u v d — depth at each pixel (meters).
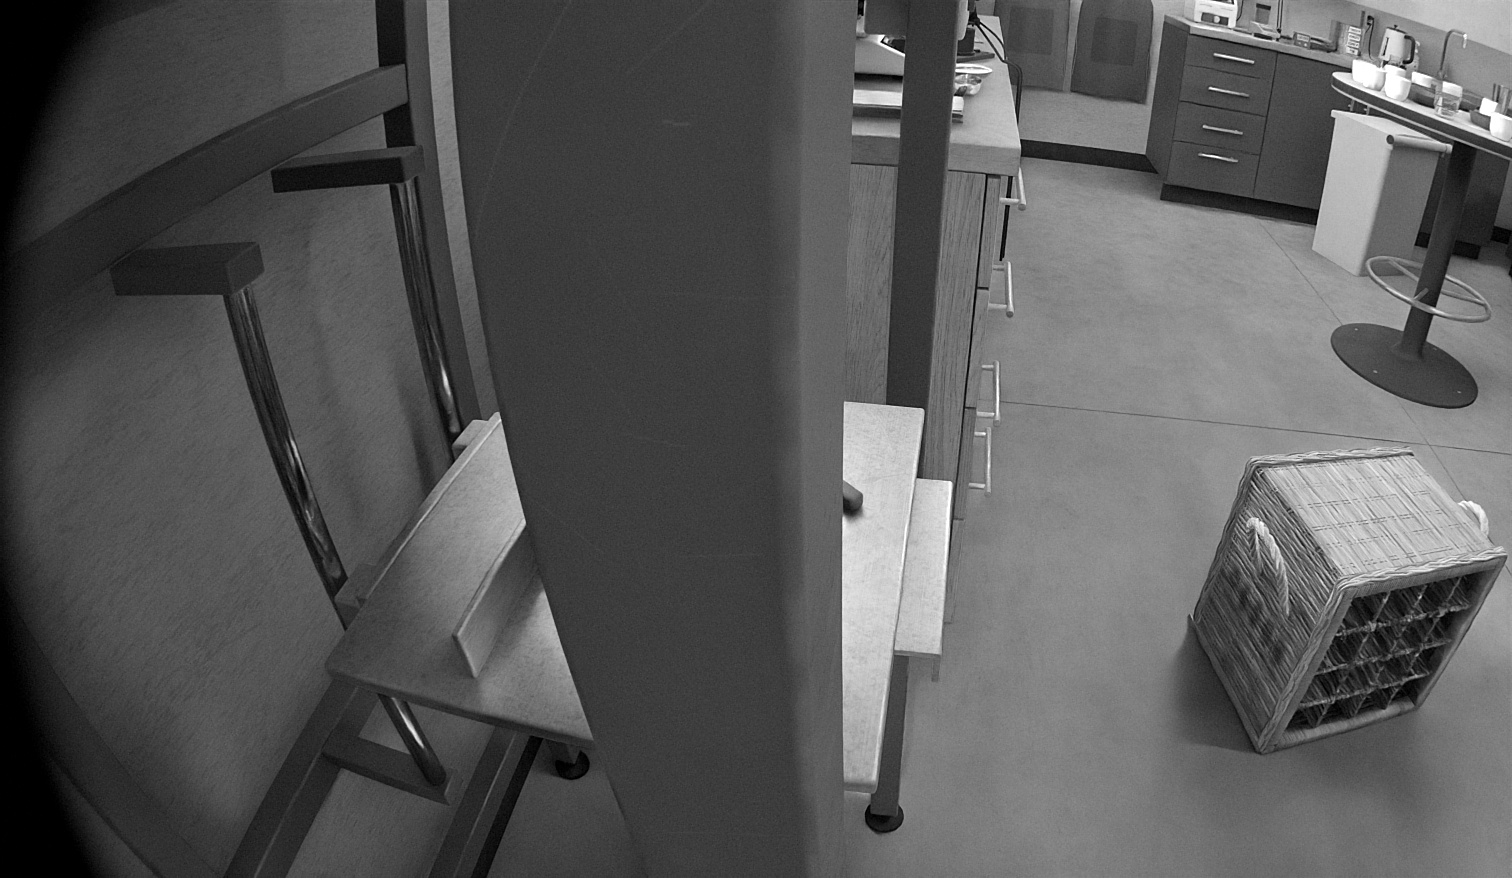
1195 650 1.536
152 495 0.448
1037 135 4.393
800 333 0.091
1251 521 1.253
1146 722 1.387
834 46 0.090
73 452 0.357
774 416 0.094
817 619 0.125
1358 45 3.694
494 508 0.521
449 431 0.601
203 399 0.509
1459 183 2.280
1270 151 3.746
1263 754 1.324
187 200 0.390
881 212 1.054
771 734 0.125
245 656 0.563
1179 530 1.844
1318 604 1.182
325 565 0.443
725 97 0.075
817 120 0.086
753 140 0.077
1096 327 2.690
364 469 0.769
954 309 1.120
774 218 0.082
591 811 1.148
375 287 0.758
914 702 1.405
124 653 0.403
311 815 0.543
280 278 0.598
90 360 0.370
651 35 0.072
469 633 0.392
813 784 0.135
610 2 0.070
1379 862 1.116
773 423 0.094
